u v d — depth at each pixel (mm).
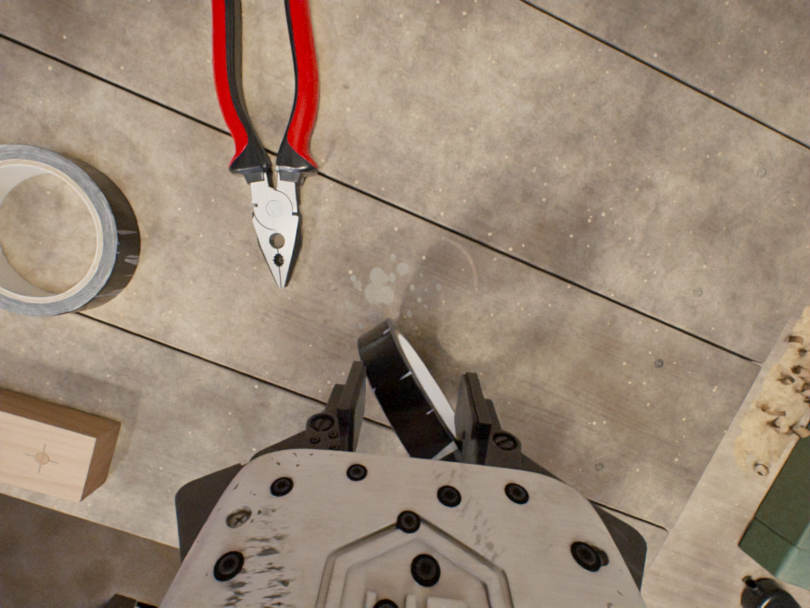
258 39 217
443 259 242
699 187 243
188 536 93
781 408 298
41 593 1221
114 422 246
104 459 243
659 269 250
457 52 224
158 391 246
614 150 237
